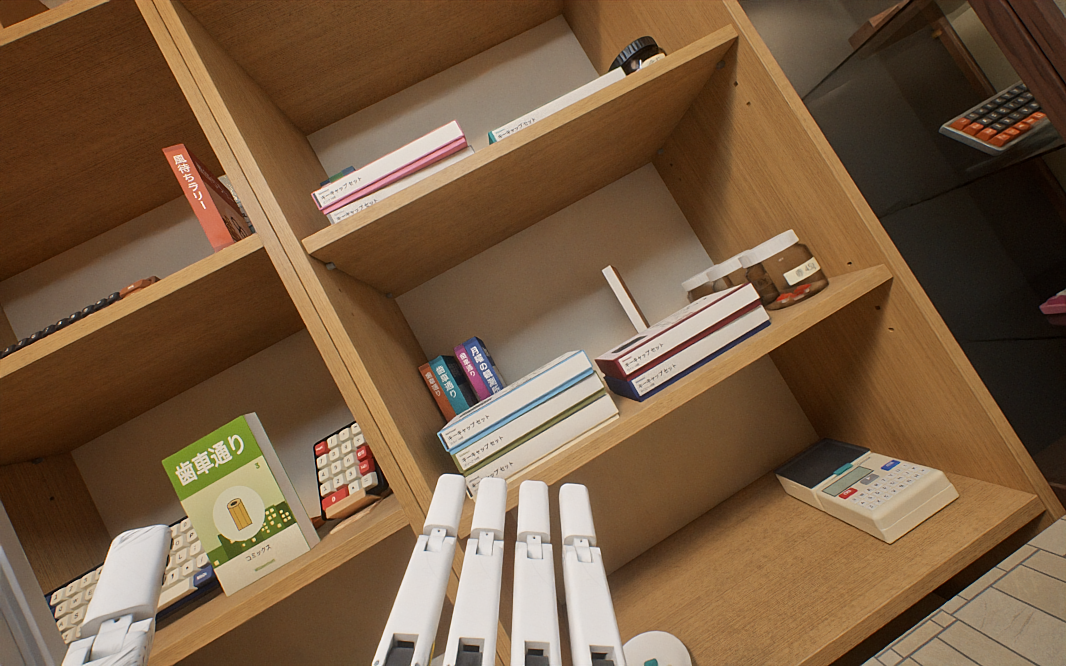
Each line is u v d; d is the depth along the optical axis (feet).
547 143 1.445
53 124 1.573
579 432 1.331
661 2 1.702
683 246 2.341
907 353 1.490
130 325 1.296
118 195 2.009
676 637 1.543
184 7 1.441
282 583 1.180
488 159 1.349
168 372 1.778
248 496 1.390
